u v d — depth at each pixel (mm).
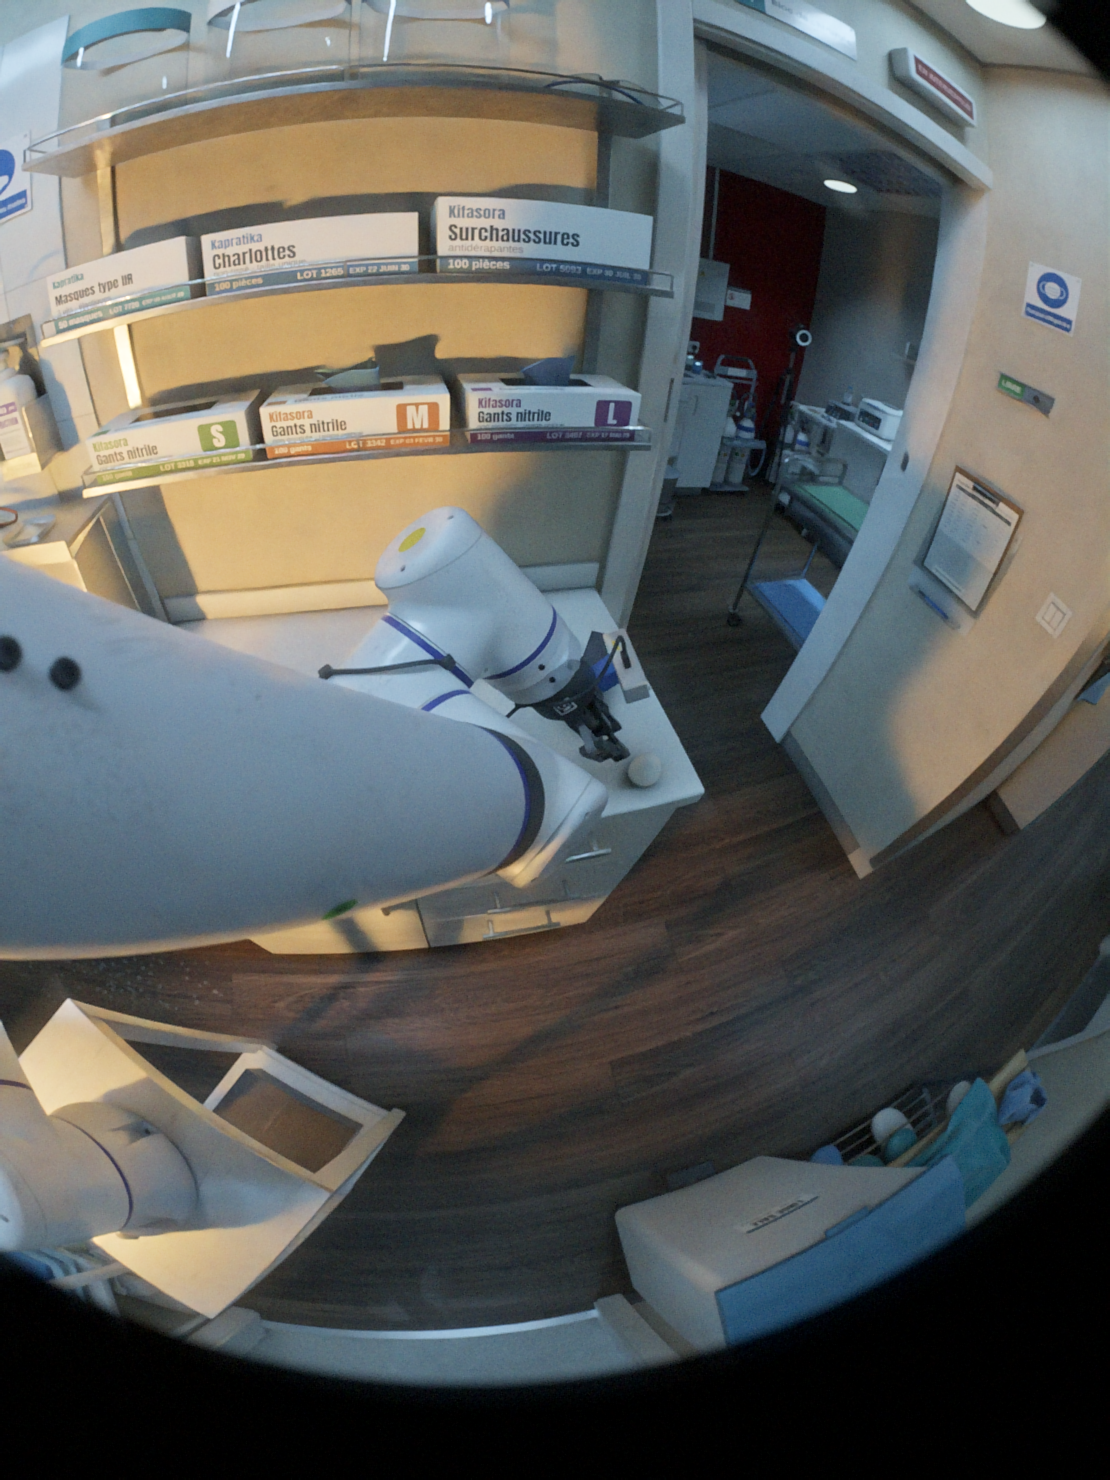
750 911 1180
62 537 609
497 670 447
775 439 3554
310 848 114
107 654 84
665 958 1099
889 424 2196
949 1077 421
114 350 590
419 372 712
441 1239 421
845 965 957
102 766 71
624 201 567
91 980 909
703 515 3172
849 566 1310
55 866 58
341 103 377
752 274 2696
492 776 222
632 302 675
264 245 449
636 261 516
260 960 1084
